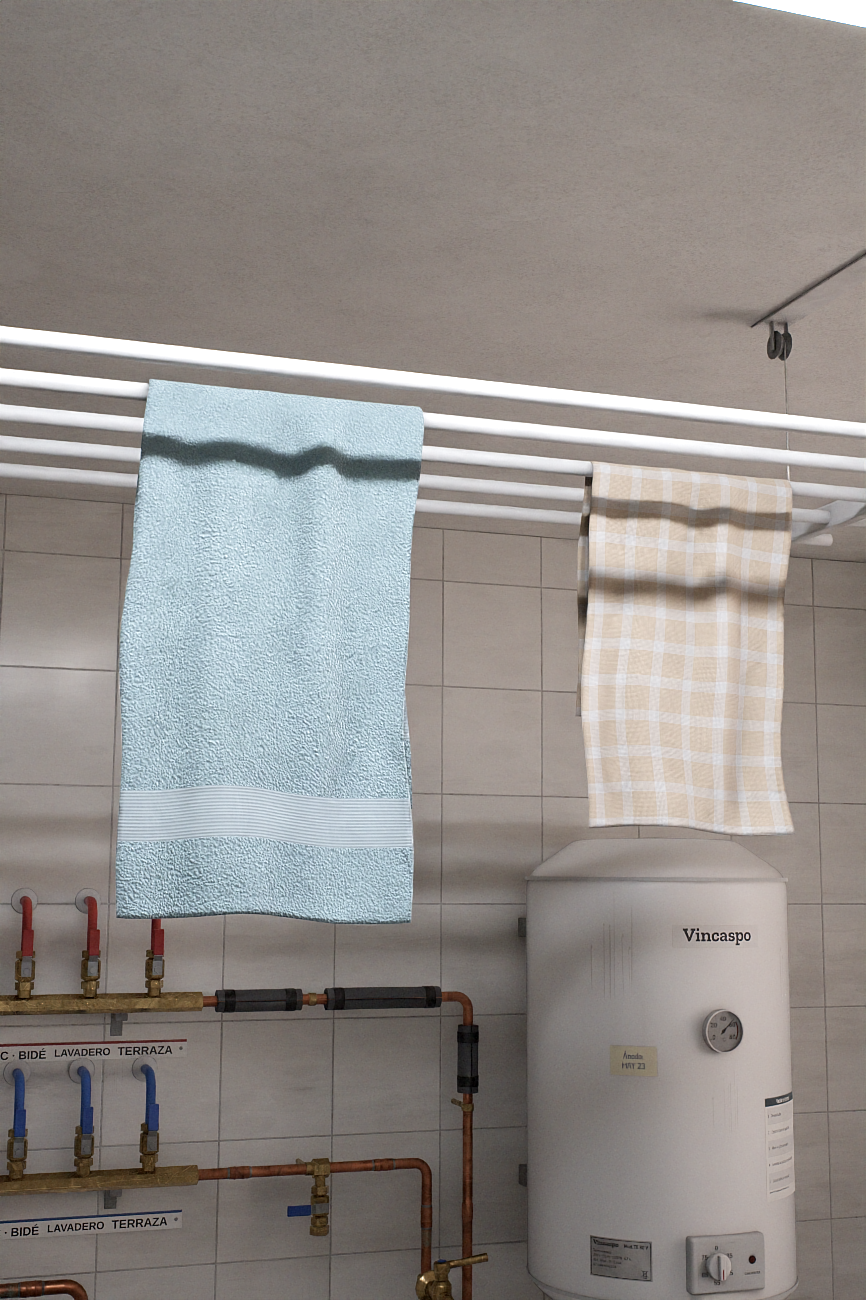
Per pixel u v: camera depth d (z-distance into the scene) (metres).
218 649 1.252
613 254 1.656
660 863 2.554
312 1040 2.763
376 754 1.293
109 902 2.684
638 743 1.484
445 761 2.911
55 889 2.657
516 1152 2.855
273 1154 2.715
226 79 1.297
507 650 2.981
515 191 1.506
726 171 1.460
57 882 2.660
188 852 1.231
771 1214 2.510
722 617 1.517
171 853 1.232
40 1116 2.601
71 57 1.264
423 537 2.957
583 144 1.408
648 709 1.489
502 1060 2.870
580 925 2.568
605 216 1.561
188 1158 2.669
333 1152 2.749
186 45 1.244
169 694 1.246
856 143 1.403
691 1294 2.434
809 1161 3.041
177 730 1.245
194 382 2.097
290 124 1.374
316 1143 2.741
